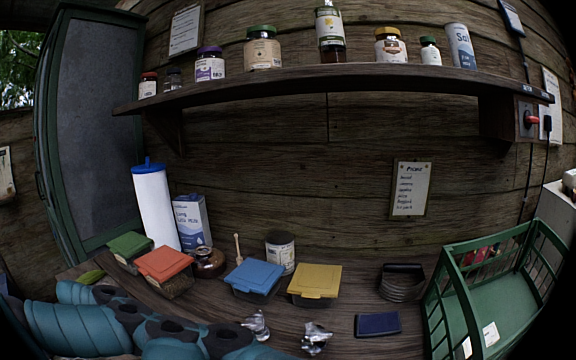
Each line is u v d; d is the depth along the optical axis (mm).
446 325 153
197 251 551
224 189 743
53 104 414
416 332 226
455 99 431
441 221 485
